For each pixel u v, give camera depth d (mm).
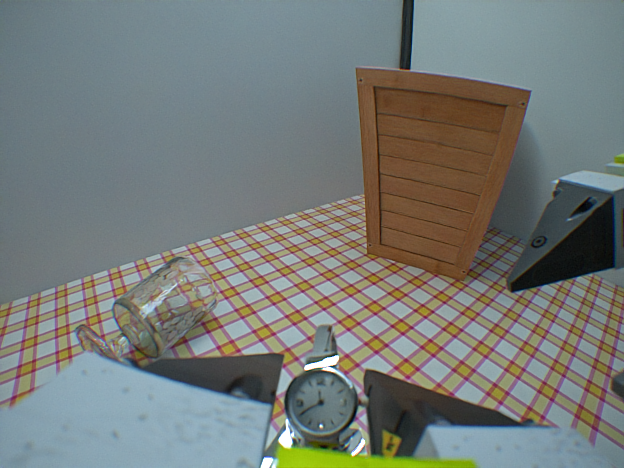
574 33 423
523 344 367
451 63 639
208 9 427
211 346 368
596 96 427
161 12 387
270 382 80
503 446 53
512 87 325
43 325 364
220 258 542
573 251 117
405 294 467
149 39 396
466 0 549
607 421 259
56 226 413
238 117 543
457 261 484
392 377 112
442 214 464
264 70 534
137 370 58
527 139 560
